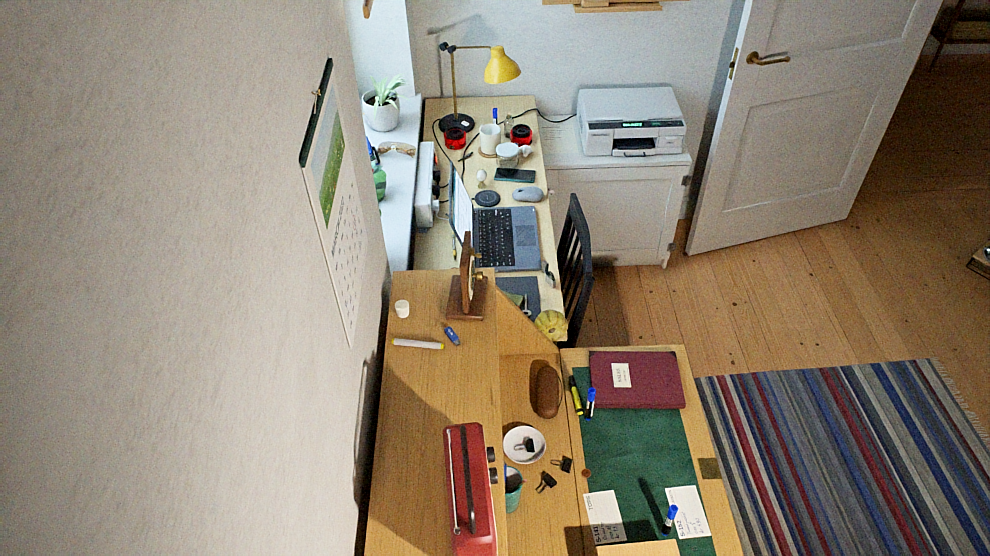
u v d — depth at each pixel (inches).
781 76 105.45
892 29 105.58
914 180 144.67
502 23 108.05
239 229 28.84
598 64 113.54
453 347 61.91
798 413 104.81
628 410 72.02
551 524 63.46
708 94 118.07
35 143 15.71
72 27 17.28
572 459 68.43
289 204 36.37
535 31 109.14
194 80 24.73
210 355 25.38
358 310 54.60
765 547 90.34
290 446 34.98
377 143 97.91
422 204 90.00
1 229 14.50
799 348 113.78
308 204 40.29
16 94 15.09
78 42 17.53
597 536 62.52
